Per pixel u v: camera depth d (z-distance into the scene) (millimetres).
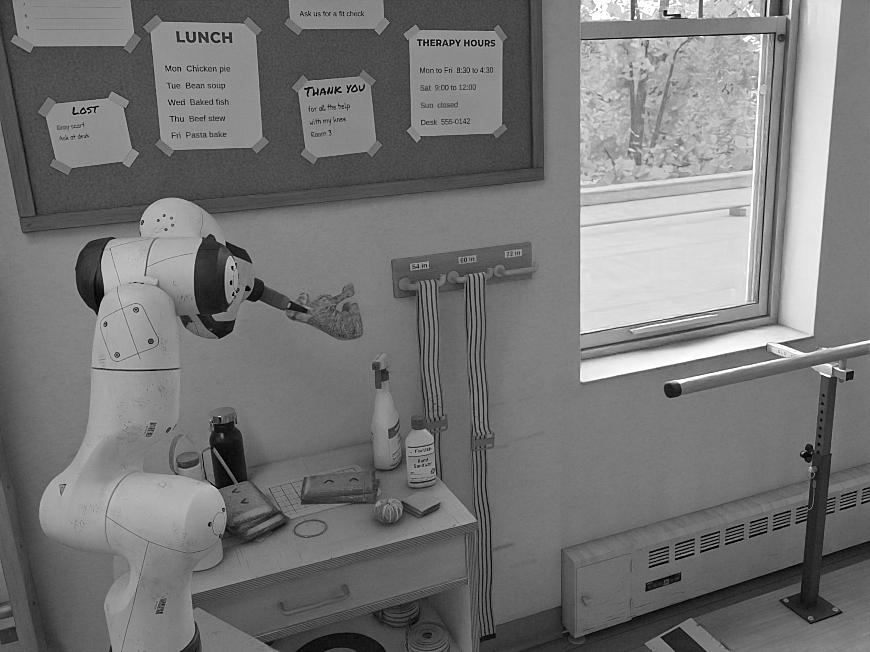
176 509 1010
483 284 2041
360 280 1998
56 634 1930
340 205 1933
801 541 2716
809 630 2426
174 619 1085
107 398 1023
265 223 1878
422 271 2033
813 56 2453
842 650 2336
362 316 2023
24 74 1618
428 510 1727
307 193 1877
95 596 1943
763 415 2620
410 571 1676
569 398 2319
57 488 1058
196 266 1108
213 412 1847
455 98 1963
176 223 1183
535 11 1976
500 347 2193
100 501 1033
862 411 2791
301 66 1812
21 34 1599
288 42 1789
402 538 1640
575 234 2194
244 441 1987
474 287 2034
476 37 1945
